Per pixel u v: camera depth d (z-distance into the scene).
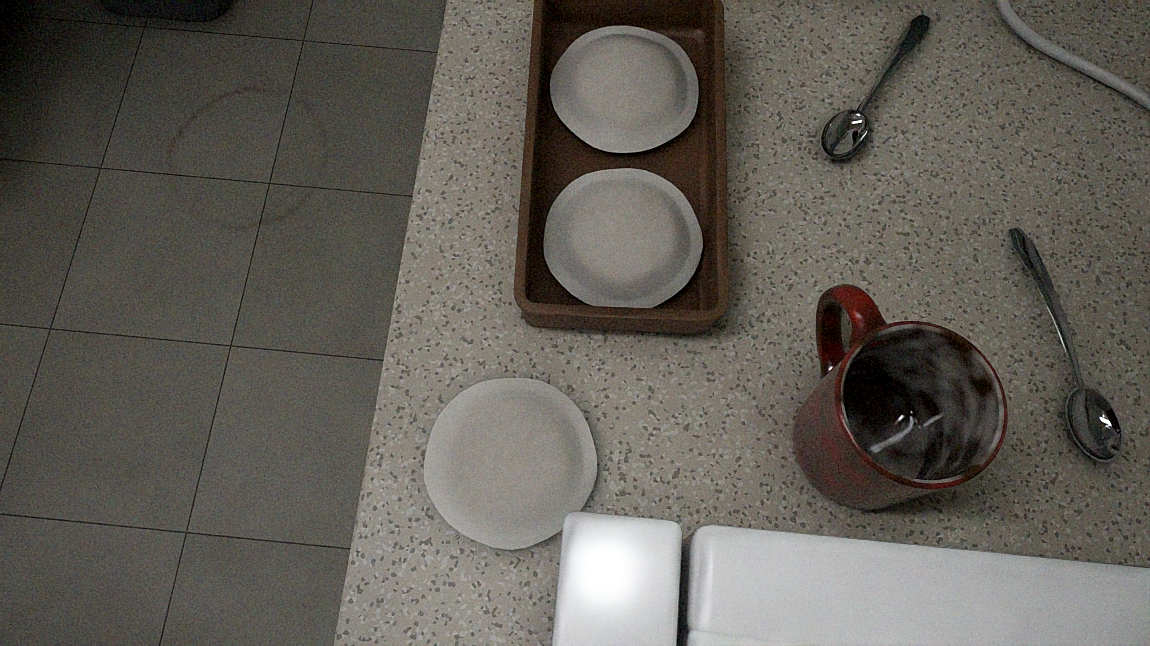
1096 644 0.198
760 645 0.198
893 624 0.199
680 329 0.486
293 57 1.633
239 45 1.641
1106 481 0.471
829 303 0.441
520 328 0.497
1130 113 0.548
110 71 1.619
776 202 0.525
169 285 1.479
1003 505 0.467
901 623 0.199
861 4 0.574
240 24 1.656
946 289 0.508
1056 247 0.517
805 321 0.500
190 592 1.316
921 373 0.444
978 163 0.535
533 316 0.478
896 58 0.546
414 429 0.477
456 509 0.453
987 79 0.556
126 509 1.355
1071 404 0.481
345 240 1.510
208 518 1.352
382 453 0.473
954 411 0.434
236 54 1.634
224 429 1.399
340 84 1.615
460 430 0.460
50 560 1.329
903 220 0.522
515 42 0.561
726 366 0.491
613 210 0.498
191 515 1.353
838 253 0.514
